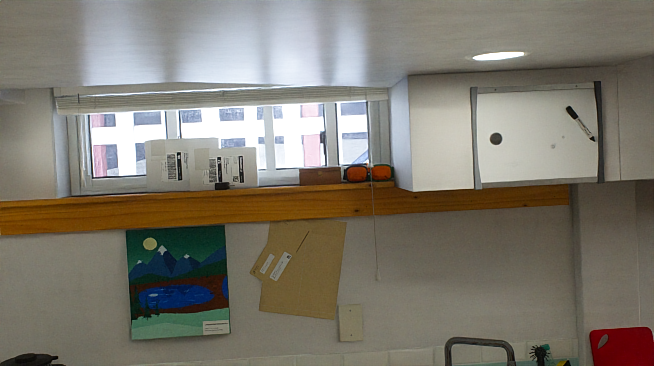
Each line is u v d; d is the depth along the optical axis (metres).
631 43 1.443
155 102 2.121
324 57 1.422
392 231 2.162
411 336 2.176
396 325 2.172
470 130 1.829
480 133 1.822
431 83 1.820
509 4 0.986
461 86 1.824
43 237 2.114
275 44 1.230
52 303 2.122
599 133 1.829
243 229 2.141
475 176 1.818
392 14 1.016
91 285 2.126
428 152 1.826
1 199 2.105
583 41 1.380
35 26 0.974
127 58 1.305
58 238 2.116
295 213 2.126
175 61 1.374
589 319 2.148
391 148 2.254
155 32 1.062
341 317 2.149
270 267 2.135
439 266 2.172
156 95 2.122
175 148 2.200
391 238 2.162
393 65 1.609
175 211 2.110
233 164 2.149
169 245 2.111
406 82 1.835
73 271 2.122
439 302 2.176
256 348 2.155
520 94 1.823
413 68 1.686
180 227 2.129
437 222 2.167
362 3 0.932
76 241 2.119
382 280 2.165
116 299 2.131
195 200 2.111
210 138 2.204
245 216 2.120
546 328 2.194
